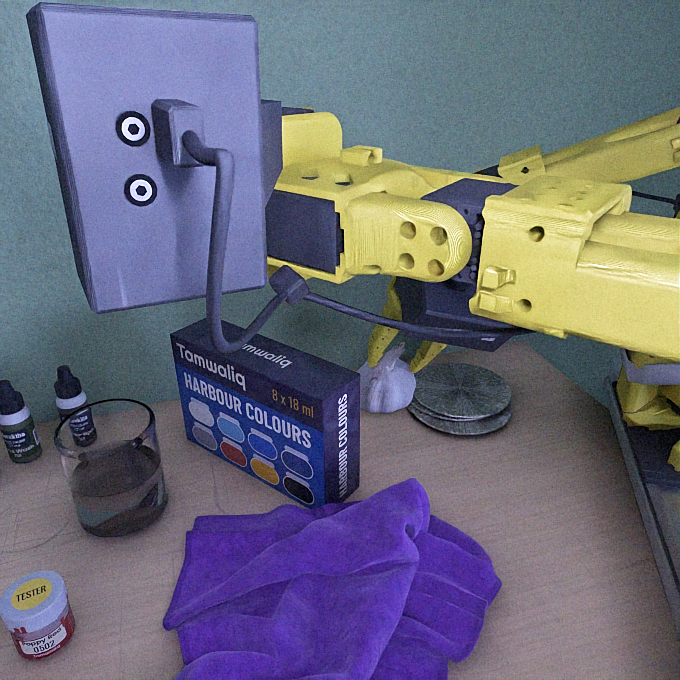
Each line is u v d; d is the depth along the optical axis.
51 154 0.489
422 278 0.181
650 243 0.171
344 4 0.504
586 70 0.598
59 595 0.356
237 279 0.157
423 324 0.354
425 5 0.524
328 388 0.422
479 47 0.555
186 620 0.381
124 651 0.368
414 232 0.182
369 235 0.180
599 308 0.153
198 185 0.142
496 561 0.425
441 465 0.517
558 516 0.463
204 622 0.357
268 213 0.197
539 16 0.559
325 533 0.394
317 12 0.500
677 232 0.168
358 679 0.317
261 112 0.155
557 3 0.559
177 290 0.151
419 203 0.176
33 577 0.367
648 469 0.442
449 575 0.399
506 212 0.161
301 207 0.188
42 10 0.116
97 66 0.123
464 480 0.500
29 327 0.547
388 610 0.351
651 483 0.435
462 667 0.357
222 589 0.379
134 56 0.126
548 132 0.617
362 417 0.580
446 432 0.558
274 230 0.199
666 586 0.399
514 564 0.423
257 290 0.599
